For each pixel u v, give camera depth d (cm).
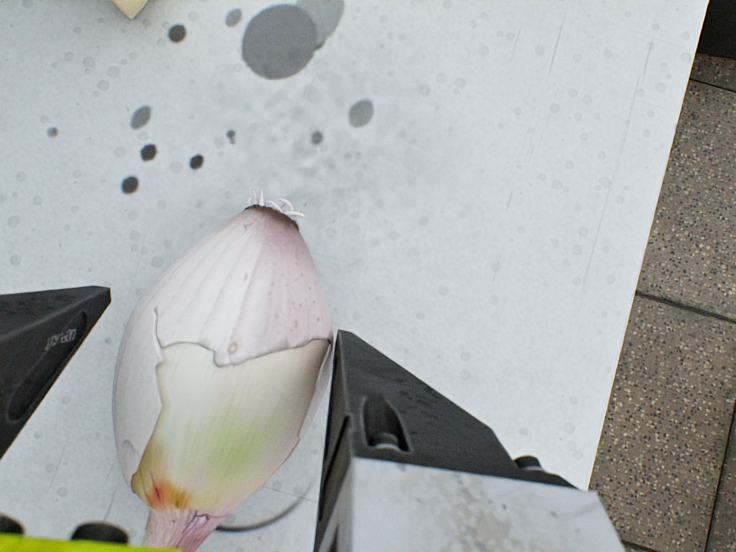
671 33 17.7
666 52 17.6
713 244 93.7
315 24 17.3
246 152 16.8
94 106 16.7
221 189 16.6
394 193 16.8
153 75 16.9
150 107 16.8
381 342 16.3
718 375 91.3
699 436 90.1
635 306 92.0
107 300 12.2
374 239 16.6
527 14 17.6
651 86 17.5
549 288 16.7
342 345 11.8
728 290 92.9
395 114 17.1
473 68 17.3
